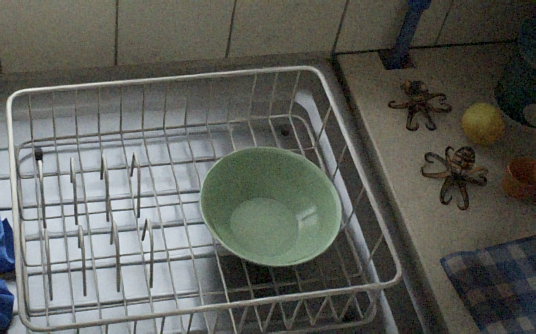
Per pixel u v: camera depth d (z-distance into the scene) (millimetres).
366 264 930
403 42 1165
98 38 1110
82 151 1066
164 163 1038
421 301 937
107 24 1094
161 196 1025
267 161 996
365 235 995
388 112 1130
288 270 964
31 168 1043
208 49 1157
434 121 1123
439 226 1008
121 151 1069
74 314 890
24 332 896
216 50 1160
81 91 1127
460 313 931
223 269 961
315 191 976
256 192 999
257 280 953
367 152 1113
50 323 904
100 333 899
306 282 936
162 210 1011
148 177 1044
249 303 817
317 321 882
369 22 1165
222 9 1105
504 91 1115
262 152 992
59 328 788
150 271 902
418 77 1178
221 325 910
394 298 940
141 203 1017
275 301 821
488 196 1043
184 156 1069
